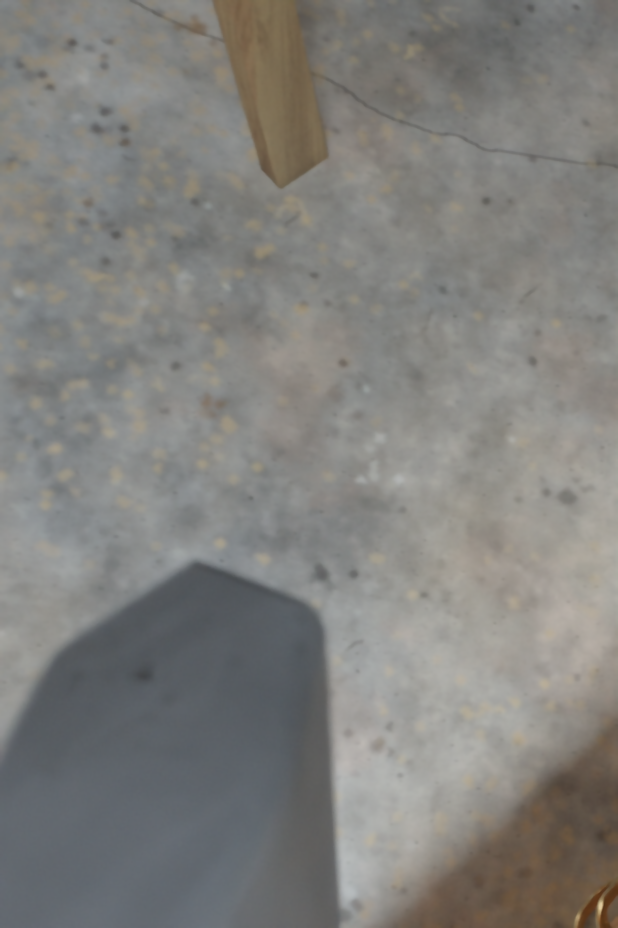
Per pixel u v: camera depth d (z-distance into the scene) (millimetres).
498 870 1547
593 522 1676
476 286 1723
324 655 140
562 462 1688
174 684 123
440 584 1617
